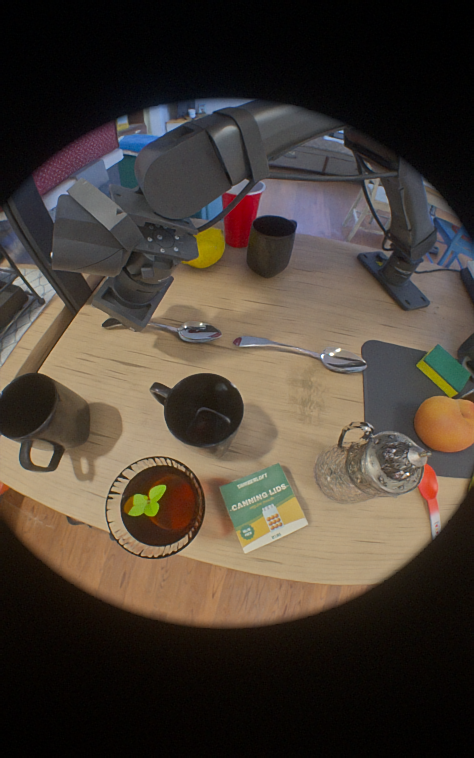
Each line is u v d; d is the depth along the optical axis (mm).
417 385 365
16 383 258
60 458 277
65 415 258
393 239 399
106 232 188
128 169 1203
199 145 163
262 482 265
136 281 259
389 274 471
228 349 400
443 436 265
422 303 453
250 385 367
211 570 904
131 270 247
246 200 437
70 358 387
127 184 1286
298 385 368
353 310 450
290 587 865
